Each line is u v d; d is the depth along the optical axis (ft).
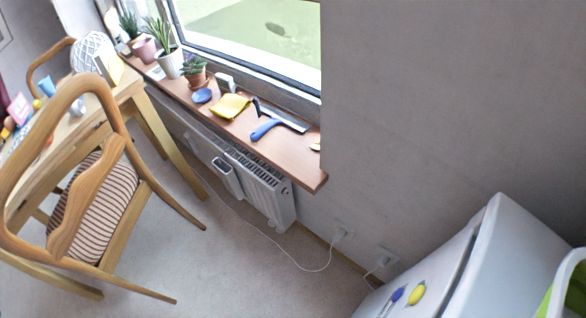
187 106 2.838
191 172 3.438
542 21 0.390
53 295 2.787
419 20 0.744
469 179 1.043
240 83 2.799
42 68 5.030
